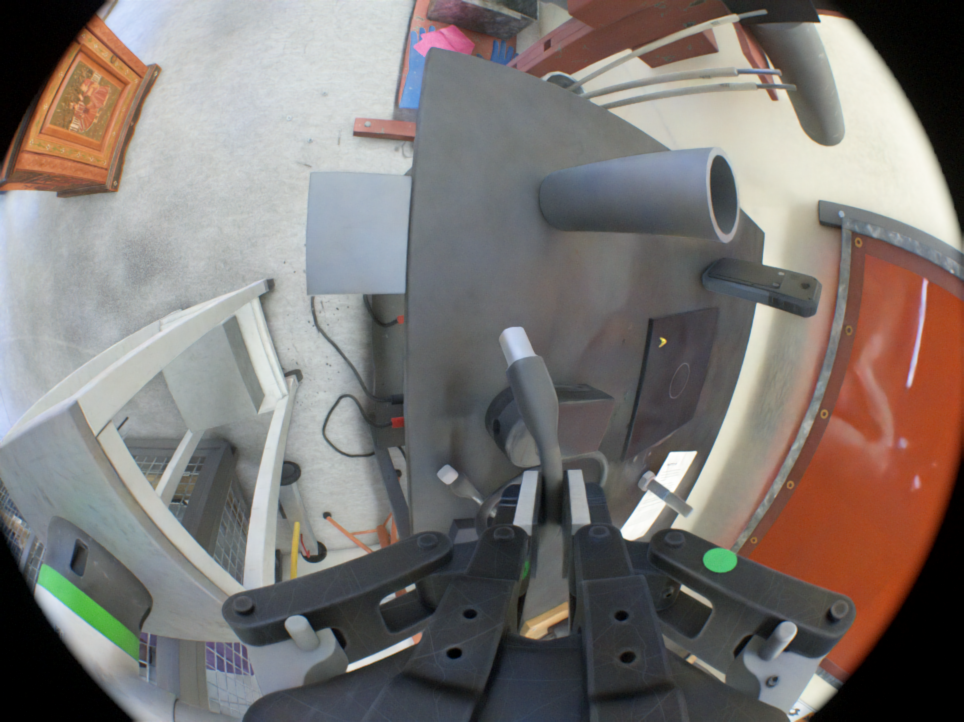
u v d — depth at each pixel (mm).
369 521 1219
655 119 542
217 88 500
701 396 340
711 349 314
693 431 365
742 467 441
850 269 204
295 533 913
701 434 389
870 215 143
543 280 180
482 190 148
